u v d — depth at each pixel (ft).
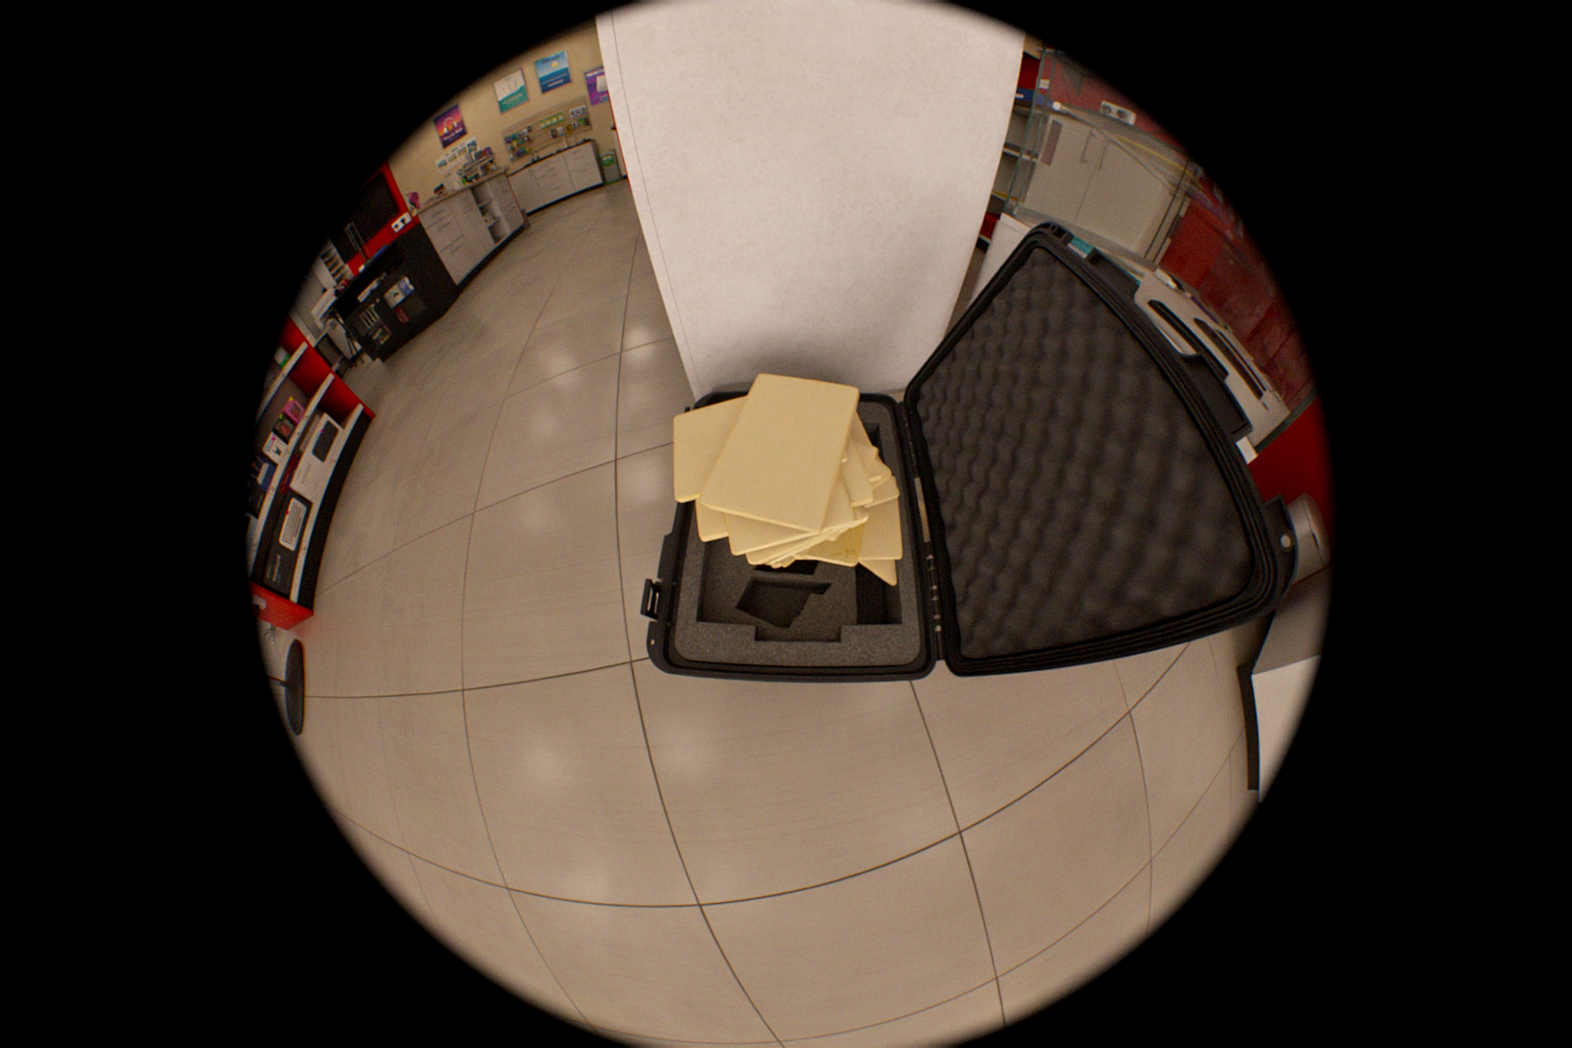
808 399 1.323
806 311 1.737
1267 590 0.244
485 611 1.784
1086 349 0.801
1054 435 0.929
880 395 1.934
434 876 0.740
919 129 0.835
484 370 3.088
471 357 3.323
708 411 1.405
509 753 1.385
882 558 1.487
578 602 1.833
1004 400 1.191
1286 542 0.978
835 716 1.564
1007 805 1.273
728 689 1.631
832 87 0.646
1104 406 0.748
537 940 0.732
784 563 1.411
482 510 2.143
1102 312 0.695
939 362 1.628
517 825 1.172
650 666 1.677
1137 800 1.084
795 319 1.769
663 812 1.326
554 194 9.988
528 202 9.625
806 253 1.408
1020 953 0.704
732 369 1.976
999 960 0.713
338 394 2.262
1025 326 1.052
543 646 1.704
